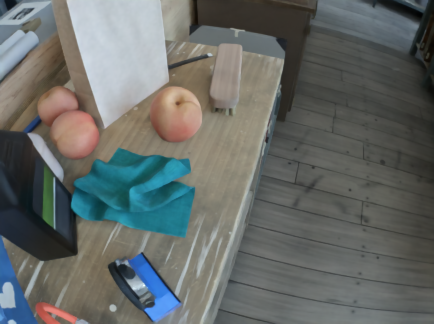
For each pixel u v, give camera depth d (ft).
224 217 1.203
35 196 0.819
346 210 4.354
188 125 1.299
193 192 1.272
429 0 5.728
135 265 0.981
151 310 0.879
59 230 0.947
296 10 3.620
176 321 0.937
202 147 1.428
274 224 4.264
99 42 1.175
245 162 1.371
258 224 4.272
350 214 4.306
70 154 1.246
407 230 4.039
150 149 1.424
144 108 1.602
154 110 1.300
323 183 4.678
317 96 5.991
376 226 4.141
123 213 1.201
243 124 1.517
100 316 0.929
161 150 1.420
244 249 4.036
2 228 0.739
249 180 1.314
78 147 1.242
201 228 1.174
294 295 3.582
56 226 0.930
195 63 1.853
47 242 0.896
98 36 1.150
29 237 0.832
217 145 1.434
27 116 1.609
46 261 1.052
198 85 1.713
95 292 0.990
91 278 1.025
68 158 1.396
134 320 0.931
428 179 4.635
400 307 3.255
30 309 0.899
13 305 0.896
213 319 3.166
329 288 3.602
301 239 4.098
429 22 5.924
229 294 3.632
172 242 1.136
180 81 1.740
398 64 7.017
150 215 1.204
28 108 1.657
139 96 1.607
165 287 0.930
